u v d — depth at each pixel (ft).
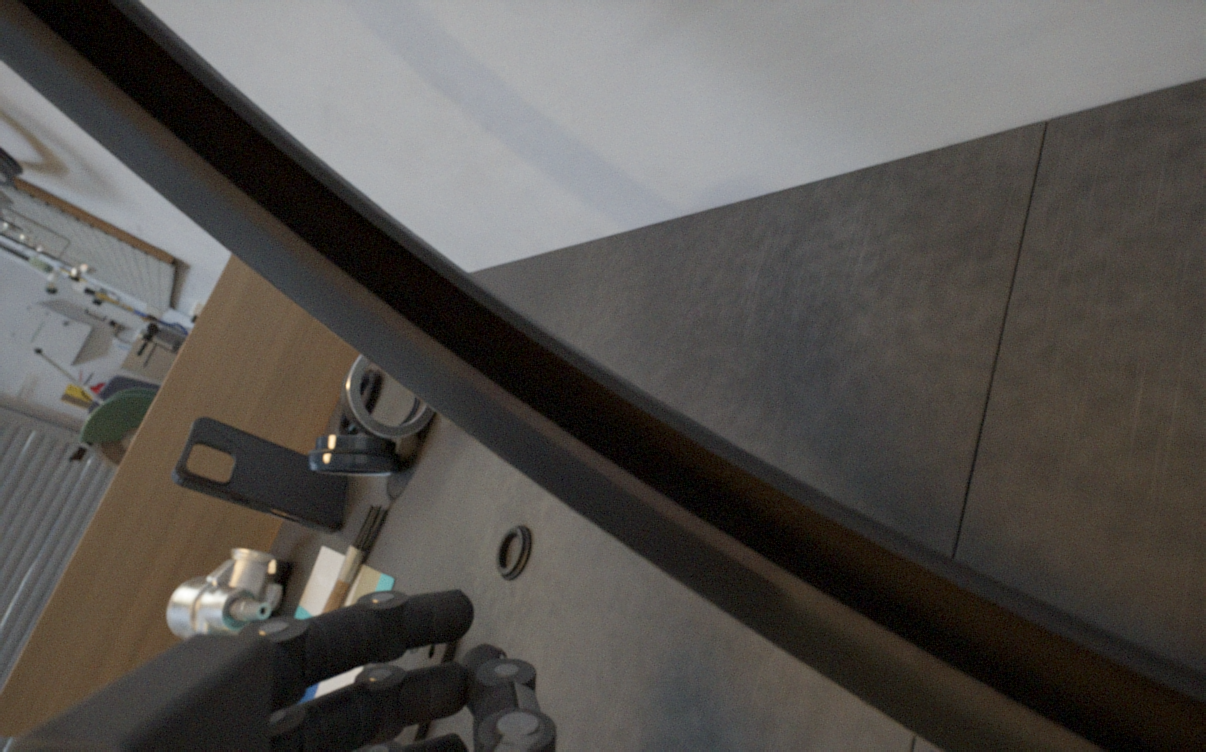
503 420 0.492
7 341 14.295
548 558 1.131
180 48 0.511
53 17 0.563
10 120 2.721
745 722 0.718
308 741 0.549
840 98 0.847
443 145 1.404
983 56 0.713
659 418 0.479
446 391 0.507
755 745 0.698
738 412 0.922
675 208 1.267
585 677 0.940
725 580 0.441
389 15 1.058
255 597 2.099
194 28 1.357
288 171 0.601
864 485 0.725
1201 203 0.584
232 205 0.503
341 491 2.143
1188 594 0.485
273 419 2.718
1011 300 0.683
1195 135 0.611
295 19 1.177
